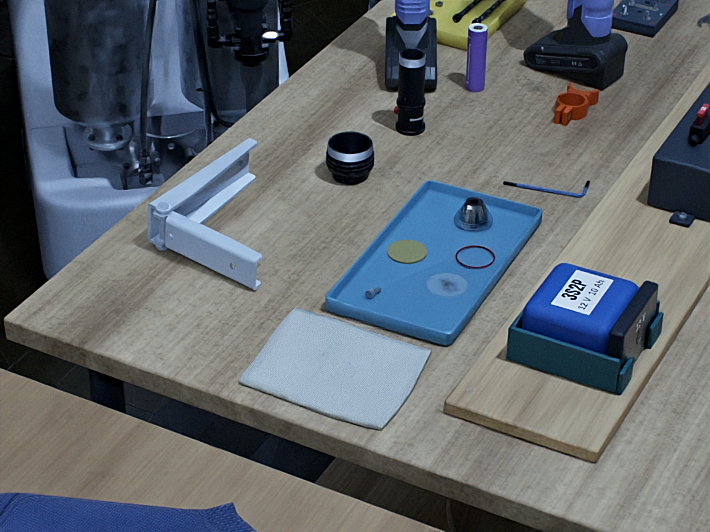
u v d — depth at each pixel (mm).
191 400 1300
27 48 2771
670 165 1443
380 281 1397
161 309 1369
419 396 1280
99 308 1370
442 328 1345
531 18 1794
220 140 1586
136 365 1311
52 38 2513
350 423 1255
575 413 1246
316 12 3500
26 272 2737
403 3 1648
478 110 1634
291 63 3319
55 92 2574
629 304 1272
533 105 1643
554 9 1812
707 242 1430
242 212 1486
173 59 2811
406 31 1664
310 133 1598
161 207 1412
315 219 1478
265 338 1338
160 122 2770
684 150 1455
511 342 1287
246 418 1280
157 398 2479
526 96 1657
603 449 1226
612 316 1263
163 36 2812
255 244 1446
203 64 2535
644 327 1289
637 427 1252
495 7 1799
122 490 1194
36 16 2770
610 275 1307
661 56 1726
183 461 1219
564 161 1558
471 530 1717
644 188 1499
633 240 1432
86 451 1228
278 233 1460
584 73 1672
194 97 2604
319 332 1336
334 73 1694
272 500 1186
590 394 1264
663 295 1367
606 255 1413
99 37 2478
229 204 1497
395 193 1513
